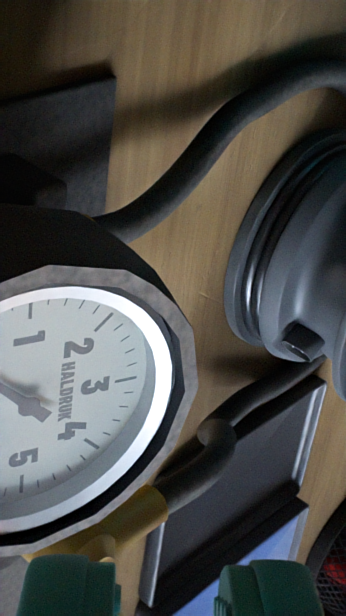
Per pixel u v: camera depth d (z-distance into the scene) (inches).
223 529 18.29
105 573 4.56
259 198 14.01
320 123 14.53
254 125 13.26
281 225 13.89
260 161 13.78
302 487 20.69
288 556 20.52
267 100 12.49
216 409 15.26
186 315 14.15
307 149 14.20
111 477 8.74
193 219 13.18
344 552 22.50
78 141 10.59
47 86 10.11
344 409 20.48
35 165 9.70
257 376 16.75
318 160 14.22
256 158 13.67
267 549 19.19
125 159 11.57
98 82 10.43
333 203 13.85
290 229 13.75
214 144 11.79
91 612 4.23
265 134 13.56
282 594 4.39
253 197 14.07
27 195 9.26
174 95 11.71
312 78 13.11
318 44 13.54
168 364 8.30
